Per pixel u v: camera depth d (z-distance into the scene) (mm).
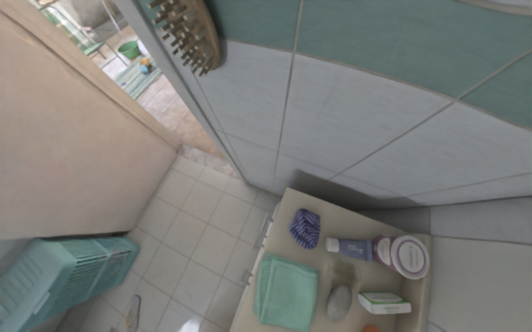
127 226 1102
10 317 472
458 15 87
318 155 368
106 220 923
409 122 186
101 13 2850
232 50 196
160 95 1802
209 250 1094
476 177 211
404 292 323
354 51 142
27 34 421
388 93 165
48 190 593
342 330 305
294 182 683
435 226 333
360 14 114
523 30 78
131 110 909
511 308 171
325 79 183
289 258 372
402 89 154
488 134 147
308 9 126
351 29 127
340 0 111
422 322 260
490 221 229
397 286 336
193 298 964
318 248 380
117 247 948
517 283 173
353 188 471
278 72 201
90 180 771
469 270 233
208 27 154
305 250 379
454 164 211
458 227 282
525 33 79
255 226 1162
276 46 169
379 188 397
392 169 295
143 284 993
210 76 260
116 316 899
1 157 432
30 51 424
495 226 220
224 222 1177
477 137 157
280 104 258
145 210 1218
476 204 262
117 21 2926
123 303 936
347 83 176
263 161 583
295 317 300
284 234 396
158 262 1057
